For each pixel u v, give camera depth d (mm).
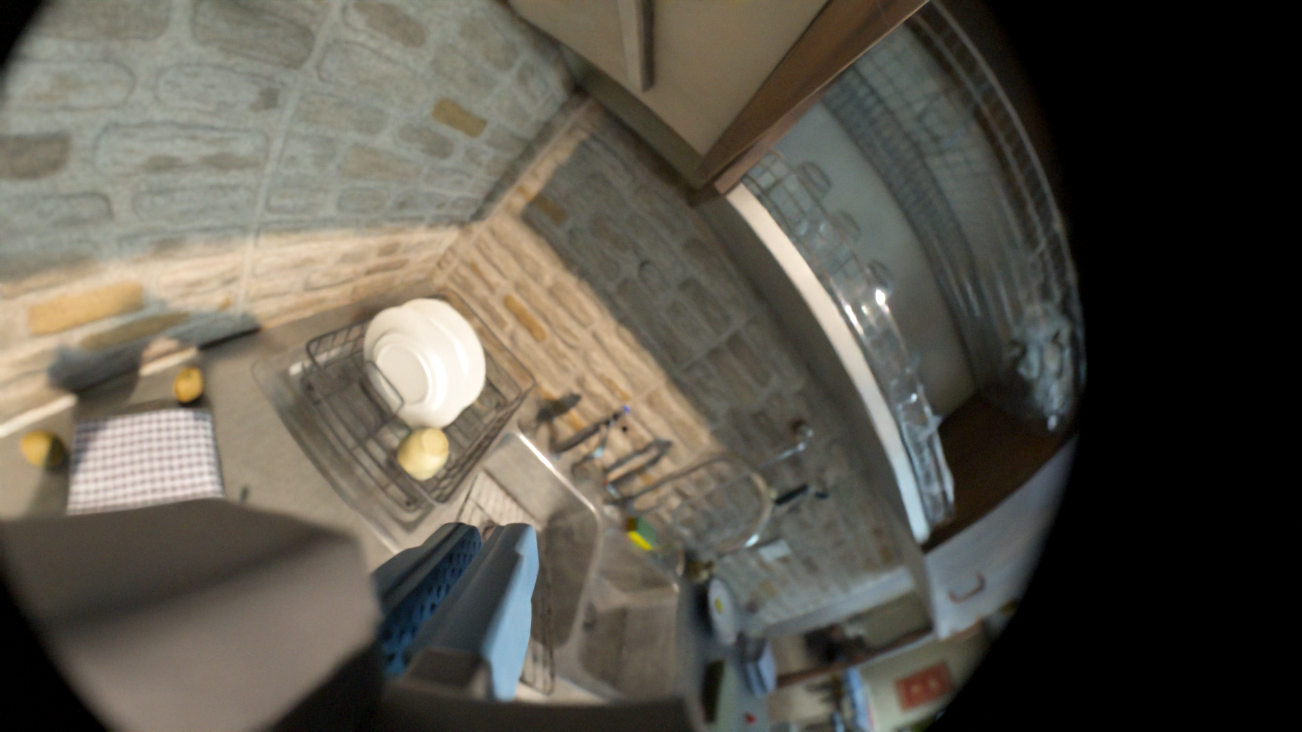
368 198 441
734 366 633
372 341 488
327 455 412
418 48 281
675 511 742
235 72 166
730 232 444
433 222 659
